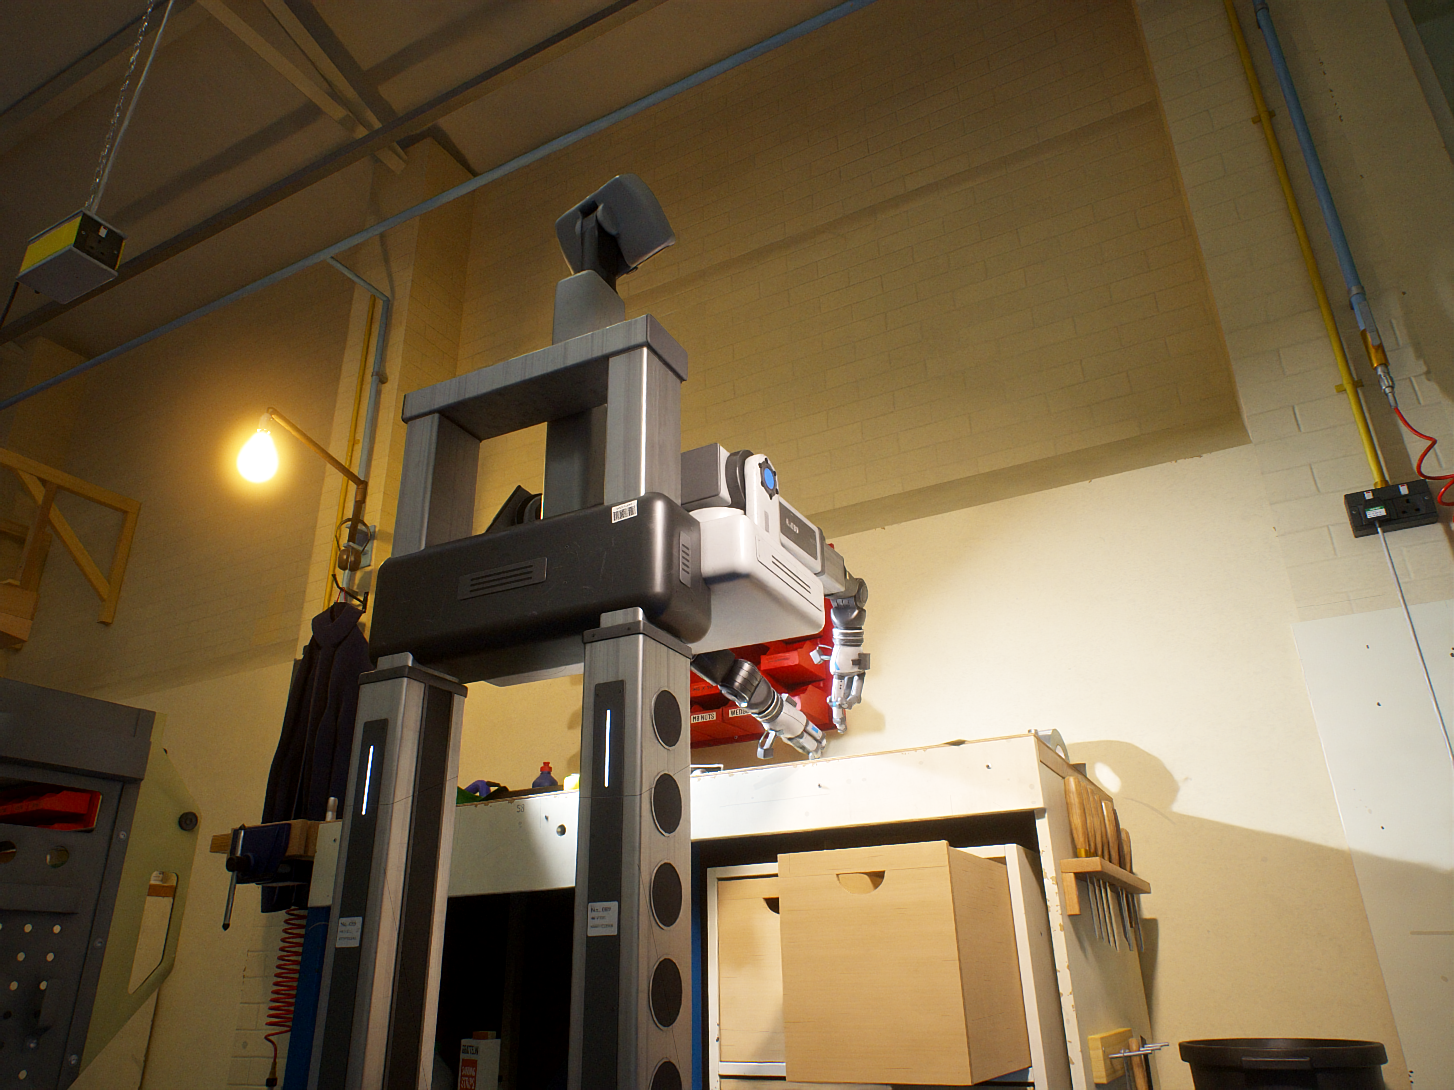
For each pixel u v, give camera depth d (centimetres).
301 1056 207.3
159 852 180.3
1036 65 333.7
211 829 353.8
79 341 593.4
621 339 134.0
